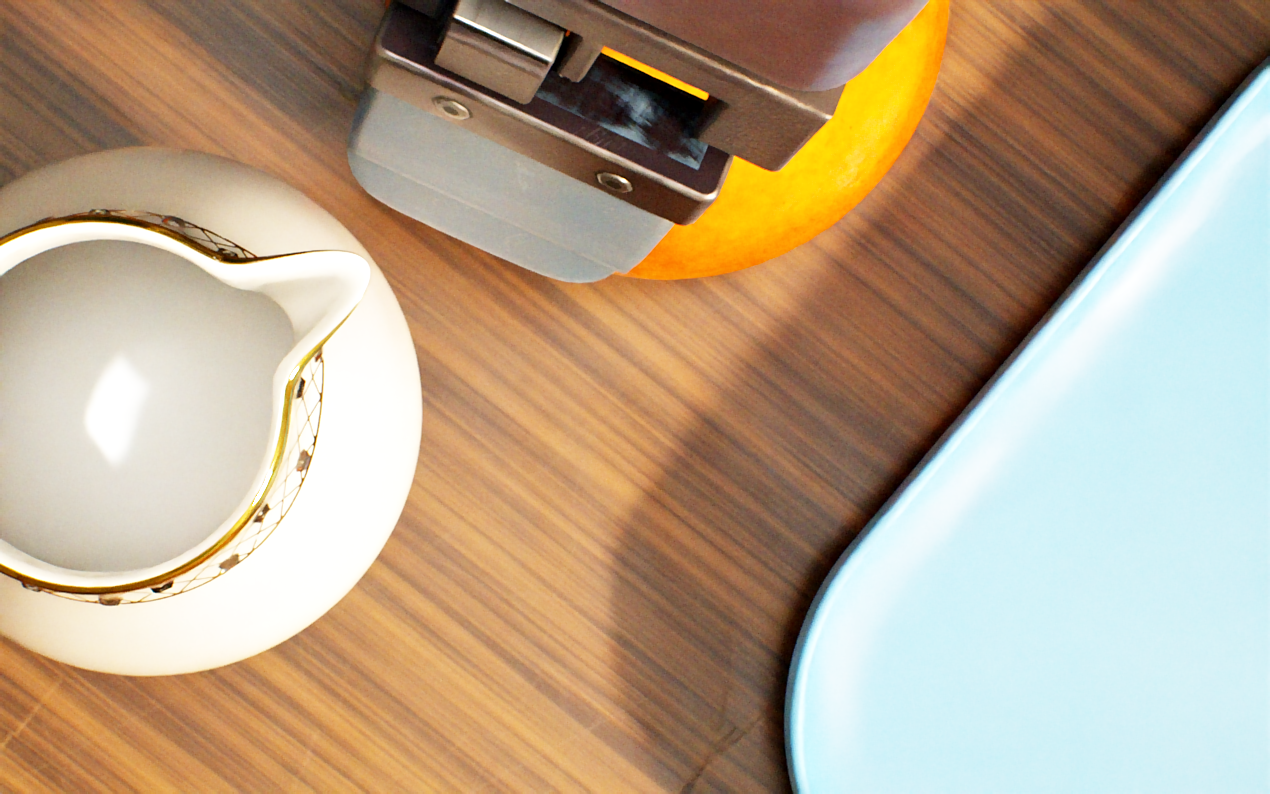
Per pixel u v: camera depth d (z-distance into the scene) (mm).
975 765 432
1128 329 435
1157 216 432
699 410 432
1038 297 436
